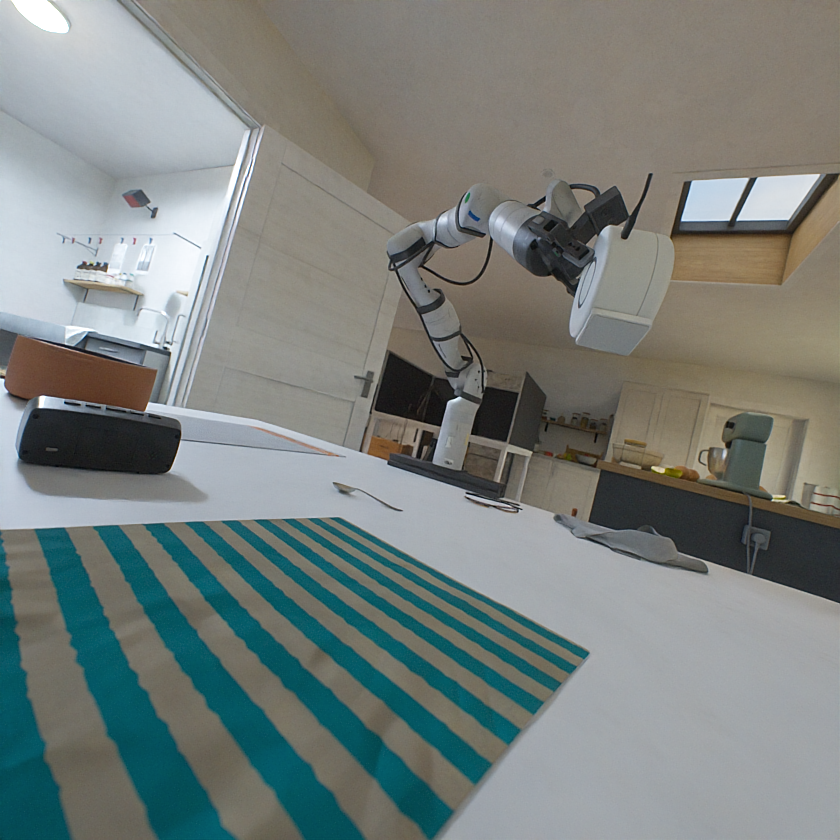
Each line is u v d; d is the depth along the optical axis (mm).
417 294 995
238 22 1652
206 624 222
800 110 1579
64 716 147
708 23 1369
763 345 3854
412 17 1603
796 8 1270
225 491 496
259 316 1879
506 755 184
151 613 220
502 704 218
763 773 218
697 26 1386
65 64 2400
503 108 1922
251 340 1863
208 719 161
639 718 240
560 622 354
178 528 344
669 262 364
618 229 385
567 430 5453
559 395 5568
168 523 349
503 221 593
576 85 1712
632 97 1702
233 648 208
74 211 3627
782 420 4562
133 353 2177
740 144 1793
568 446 5272
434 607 317
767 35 1360
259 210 1813
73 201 3606
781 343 3710
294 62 1914
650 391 4658
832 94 1492
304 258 1975
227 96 1675
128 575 251
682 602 522
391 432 6658
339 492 659
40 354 748
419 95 1971
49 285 3582
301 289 1985
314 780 147
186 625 217
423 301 1004
